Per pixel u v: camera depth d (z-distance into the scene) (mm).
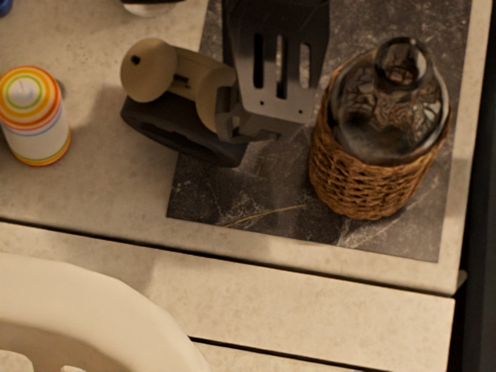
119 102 823
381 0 840
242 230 798
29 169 811
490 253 1422
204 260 793
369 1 840
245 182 805
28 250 796
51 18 841
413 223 797
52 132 766
